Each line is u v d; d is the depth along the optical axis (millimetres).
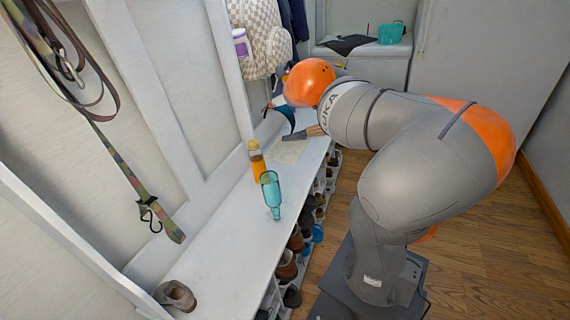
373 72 1915
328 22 2301
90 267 595
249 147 1046
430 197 276
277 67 761
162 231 802
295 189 1117
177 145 811
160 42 727
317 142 1411
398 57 1781
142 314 749
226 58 953
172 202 861
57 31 503
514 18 1323
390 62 1824
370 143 435
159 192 802
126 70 620
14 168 472
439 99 353
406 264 789
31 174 496
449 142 285
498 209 1478
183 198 908
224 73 1001
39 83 488
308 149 1364
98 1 540
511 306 1068
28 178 493
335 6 2215
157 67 730
